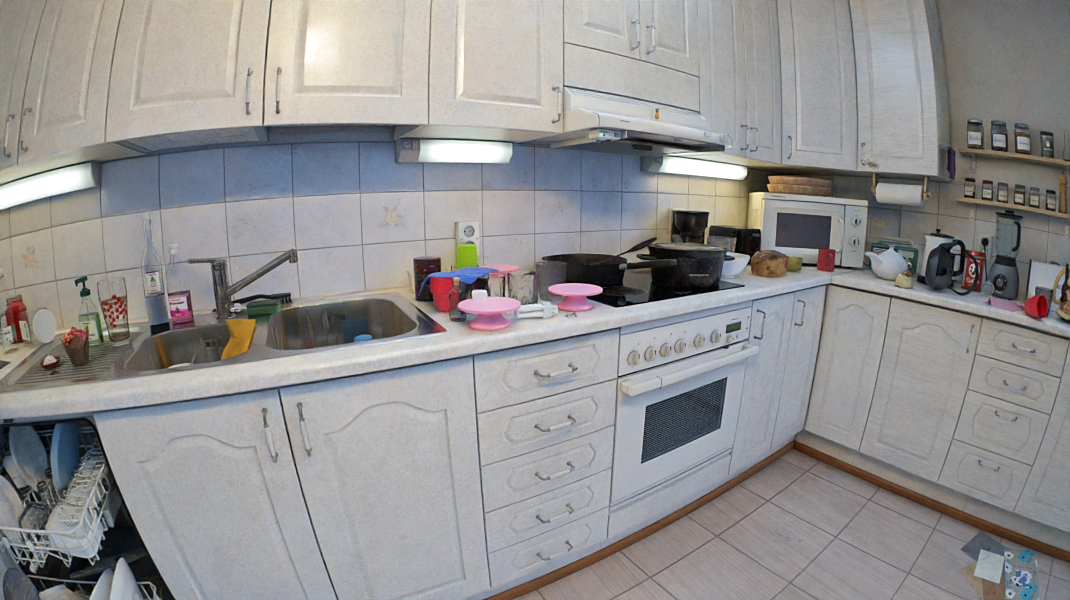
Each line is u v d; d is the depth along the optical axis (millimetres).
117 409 578
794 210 1928
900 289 1472
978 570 970
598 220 1805
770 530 1486
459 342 904
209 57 754
